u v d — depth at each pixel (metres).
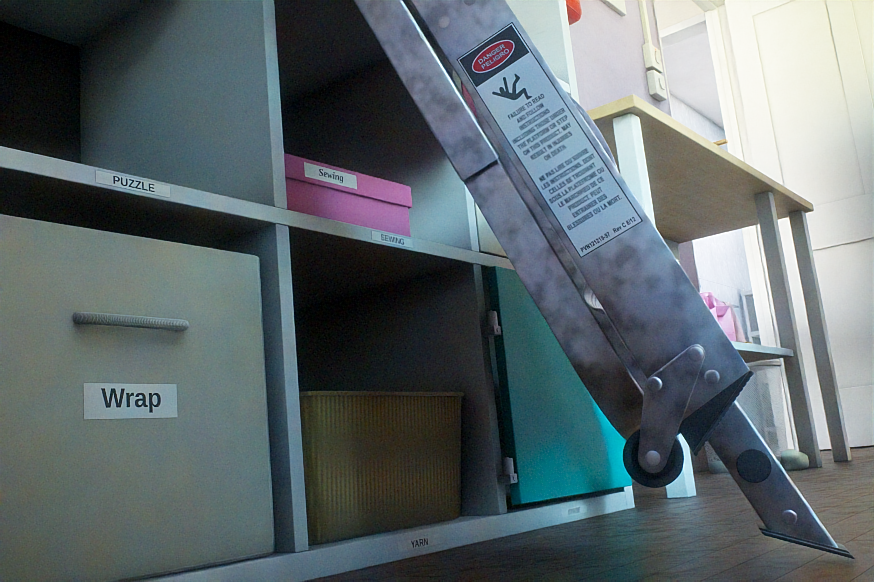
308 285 1.220
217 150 0.984
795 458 2.107
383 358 1.267
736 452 0.670
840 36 3.612
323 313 1.356
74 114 1.182
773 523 0.658
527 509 1.166
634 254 0.679
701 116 6.829
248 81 0.961
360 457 0.969
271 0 0.971
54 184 0.735
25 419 0.672
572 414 1.266
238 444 0.826
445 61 1.249
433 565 0.872
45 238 0.715
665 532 0.973
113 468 0.721
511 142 0.714
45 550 0.664
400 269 1.176
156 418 0.762
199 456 0.789
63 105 1.172
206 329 0.824
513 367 1.168
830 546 0.645
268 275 0.907
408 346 1.240
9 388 0.667
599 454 1.306
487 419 1.142
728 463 0.671
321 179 1.042
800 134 3.684
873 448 3.256
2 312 0.675
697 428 0.655
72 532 0.683
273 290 0.900
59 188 0.746
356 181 1.089
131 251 0.776
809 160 3.651
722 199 2.336
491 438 1.135
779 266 2.256
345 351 1.317
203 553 0.772
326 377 1.337
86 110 1.179
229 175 0.966
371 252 1.069
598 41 2.692
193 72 1.029
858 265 3.492
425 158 1.255
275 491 0.868
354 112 1.357
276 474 0.869
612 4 2.800
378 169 1.312
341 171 1.072
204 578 0.754
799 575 0.603
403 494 1.019
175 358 0.790
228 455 0.815
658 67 2.984
